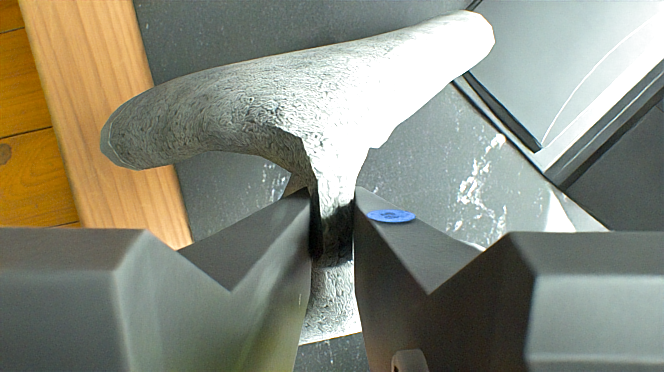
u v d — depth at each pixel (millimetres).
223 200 261
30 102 1055
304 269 98
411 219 87
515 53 244
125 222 265
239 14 249
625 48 242
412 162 258
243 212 262
